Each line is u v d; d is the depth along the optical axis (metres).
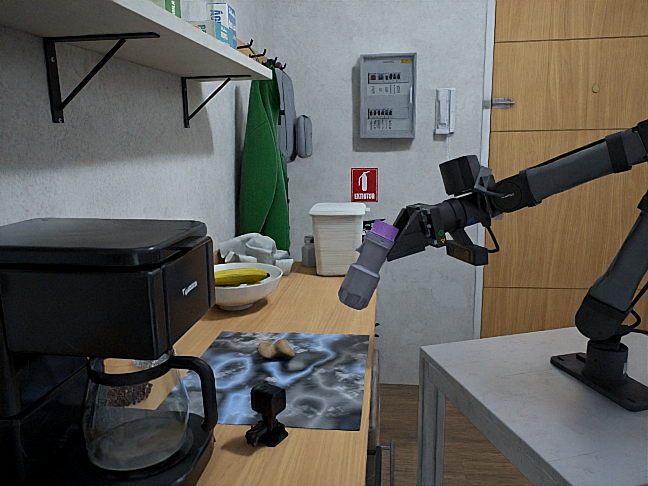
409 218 0.962
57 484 0.567
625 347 0.853
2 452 0.553
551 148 2.402
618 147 0.768
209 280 0.650
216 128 1.639
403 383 2.737
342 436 0.713
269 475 0.634
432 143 2.463
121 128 1.053
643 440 0.701
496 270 2.551
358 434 0.717
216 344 1.039
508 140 2.418
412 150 2.481
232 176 1.812
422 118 2.444
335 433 0.720
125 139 1.069
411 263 2.597
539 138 2.399
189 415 0.707
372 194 2.546
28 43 0.779
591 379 0.850
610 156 0.777
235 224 1.851
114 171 1.027
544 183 0.838
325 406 0.790
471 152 2.449
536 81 2.350
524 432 0.725
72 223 0.631
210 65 1.152
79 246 0.500
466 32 2.343
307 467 0.647
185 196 1.390
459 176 0.916
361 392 0.832
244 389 0.850
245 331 1.108
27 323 0.516
